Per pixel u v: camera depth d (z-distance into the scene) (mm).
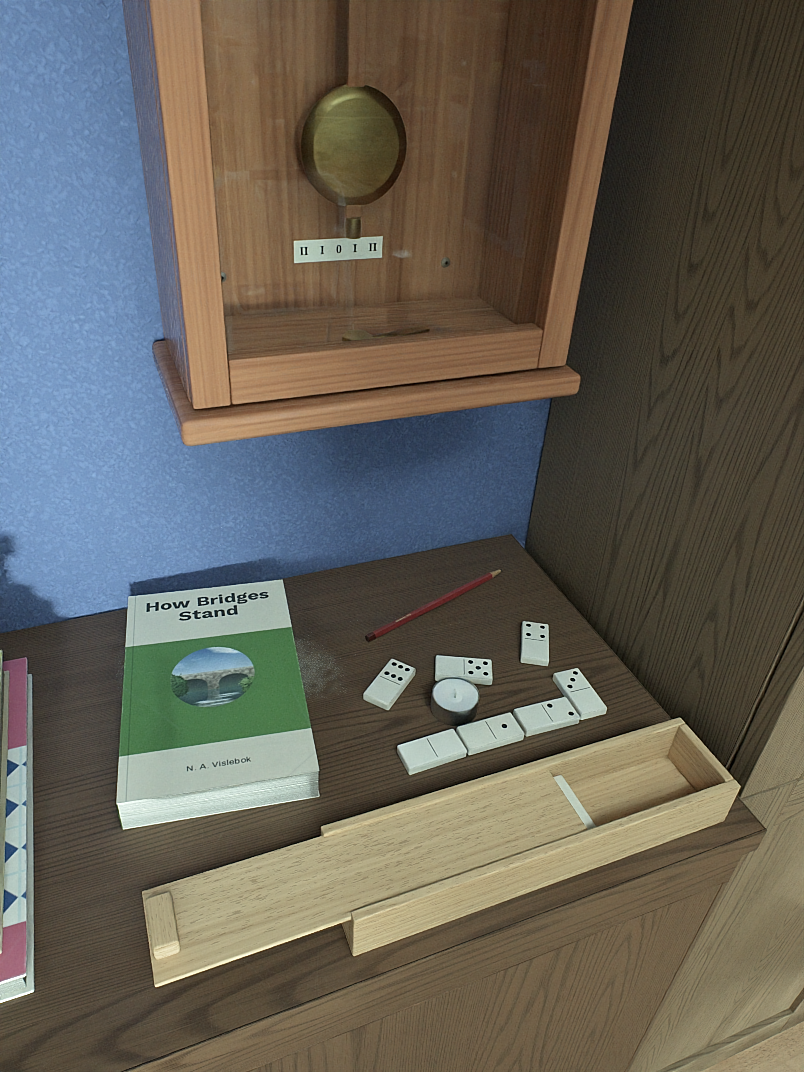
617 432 670
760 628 555
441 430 734
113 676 644
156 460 645
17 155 494
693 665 630
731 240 519
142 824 533
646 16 556
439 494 777
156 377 606
